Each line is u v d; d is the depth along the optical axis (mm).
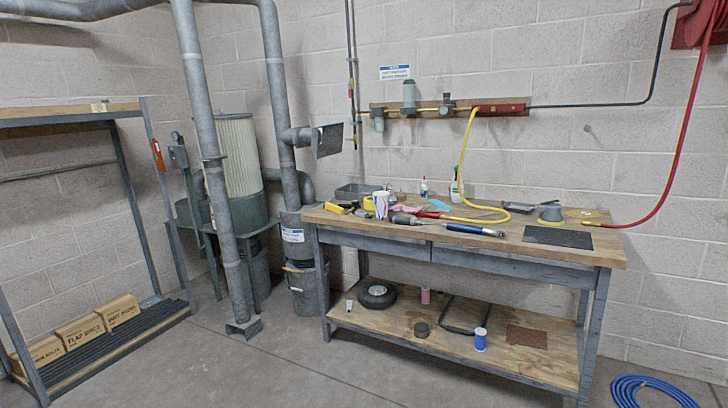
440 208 1894
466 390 1812
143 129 2621
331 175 2513
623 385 1772
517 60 1755
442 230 1615
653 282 1766
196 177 2720
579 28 1602
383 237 1731
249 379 1960
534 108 1783
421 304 2188
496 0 1721
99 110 1938
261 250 2721
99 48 2324
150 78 2629
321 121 2414
